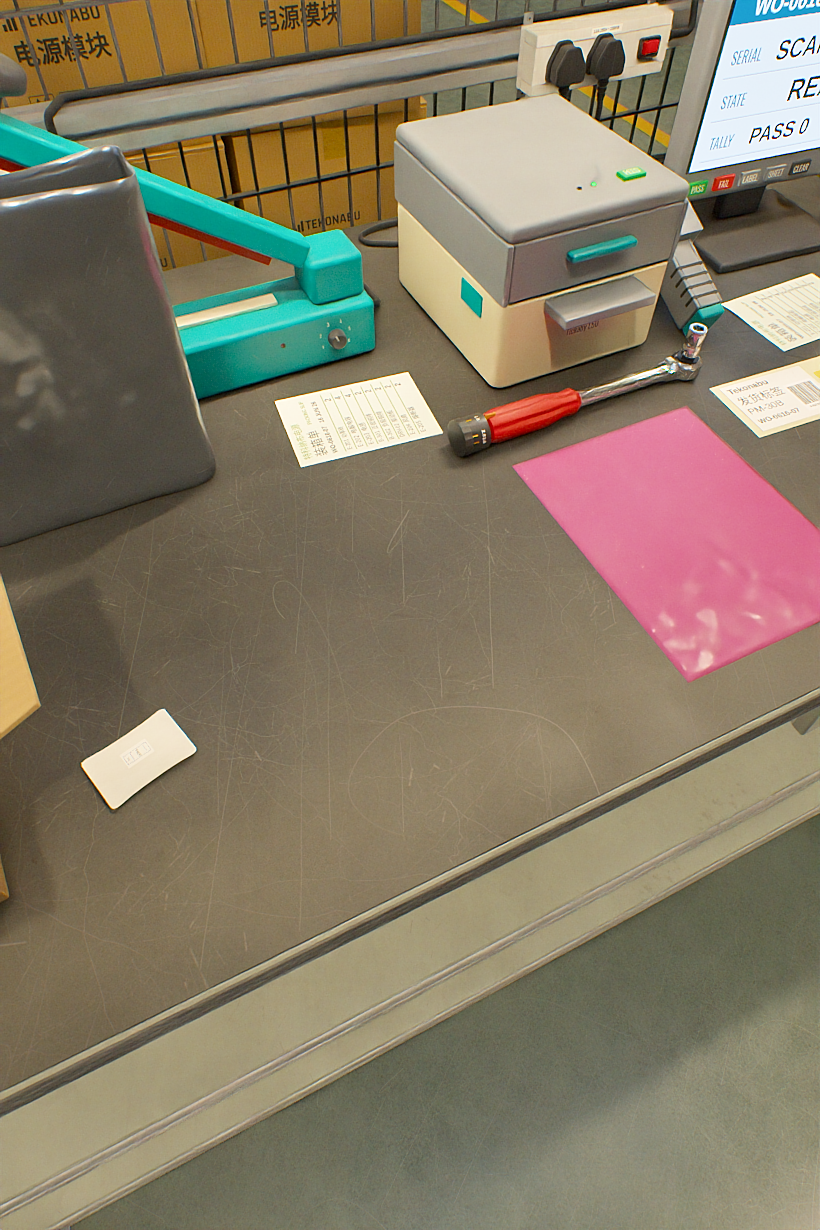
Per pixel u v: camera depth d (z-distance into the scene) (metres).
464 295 0.740
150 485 0.661
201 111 0.760
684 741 0.539
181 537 0.651
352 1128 1.071
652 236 0.703
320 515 0.667
